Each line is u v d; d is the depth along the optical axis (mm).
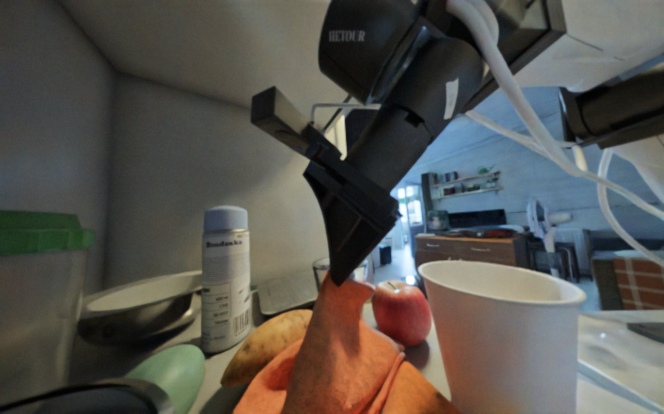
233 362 147
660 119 156
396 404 103
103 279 299
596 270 1223
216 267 204
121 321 186
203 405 139
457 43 96
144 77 354
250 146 458
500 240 1261
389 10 97
